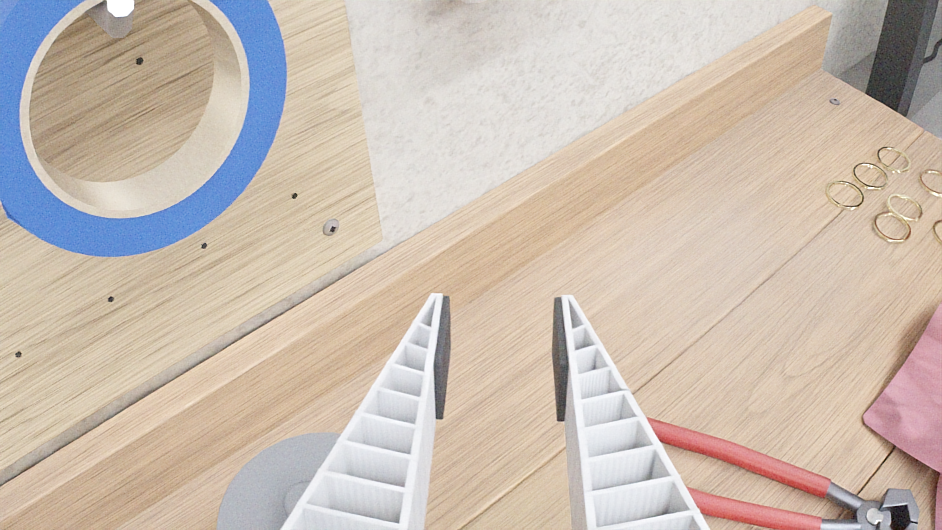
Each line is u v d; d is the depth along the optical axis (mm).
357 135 390
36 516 374
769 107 654
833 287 511
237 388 424
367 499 153
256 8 263
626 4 496
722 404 456
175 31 296
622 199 578
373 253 474
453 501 427
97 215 261
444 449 450
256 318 440
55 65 270
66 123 286
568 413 188
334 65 357
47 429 358
